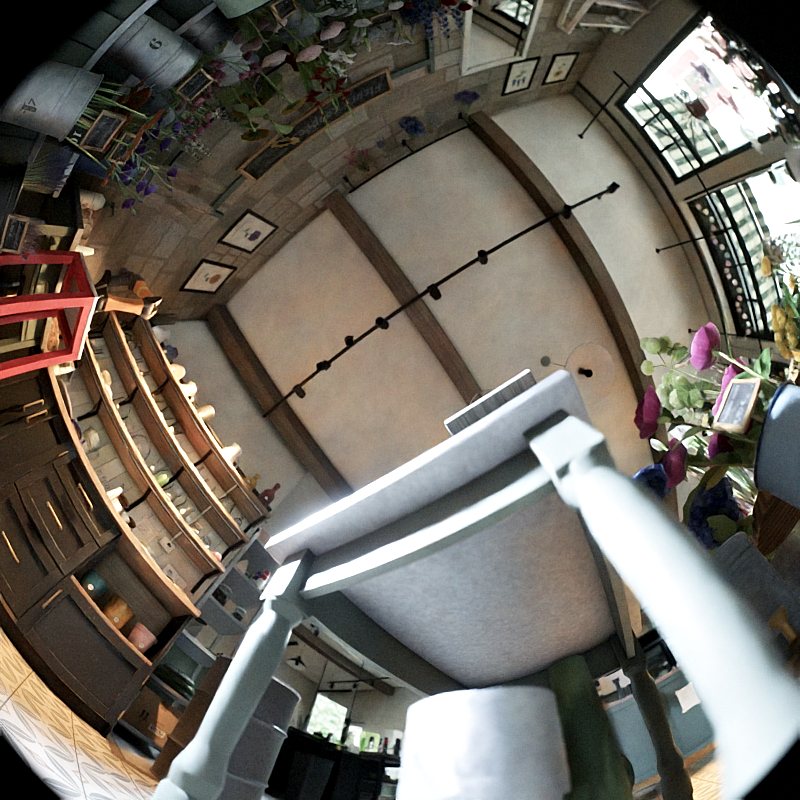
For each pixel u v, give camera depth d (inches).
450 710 7.03
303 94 35.00
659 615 4.04
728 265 50.08
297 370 110.37
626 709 39.01
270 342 108.29
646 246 77.54
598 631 20.32
